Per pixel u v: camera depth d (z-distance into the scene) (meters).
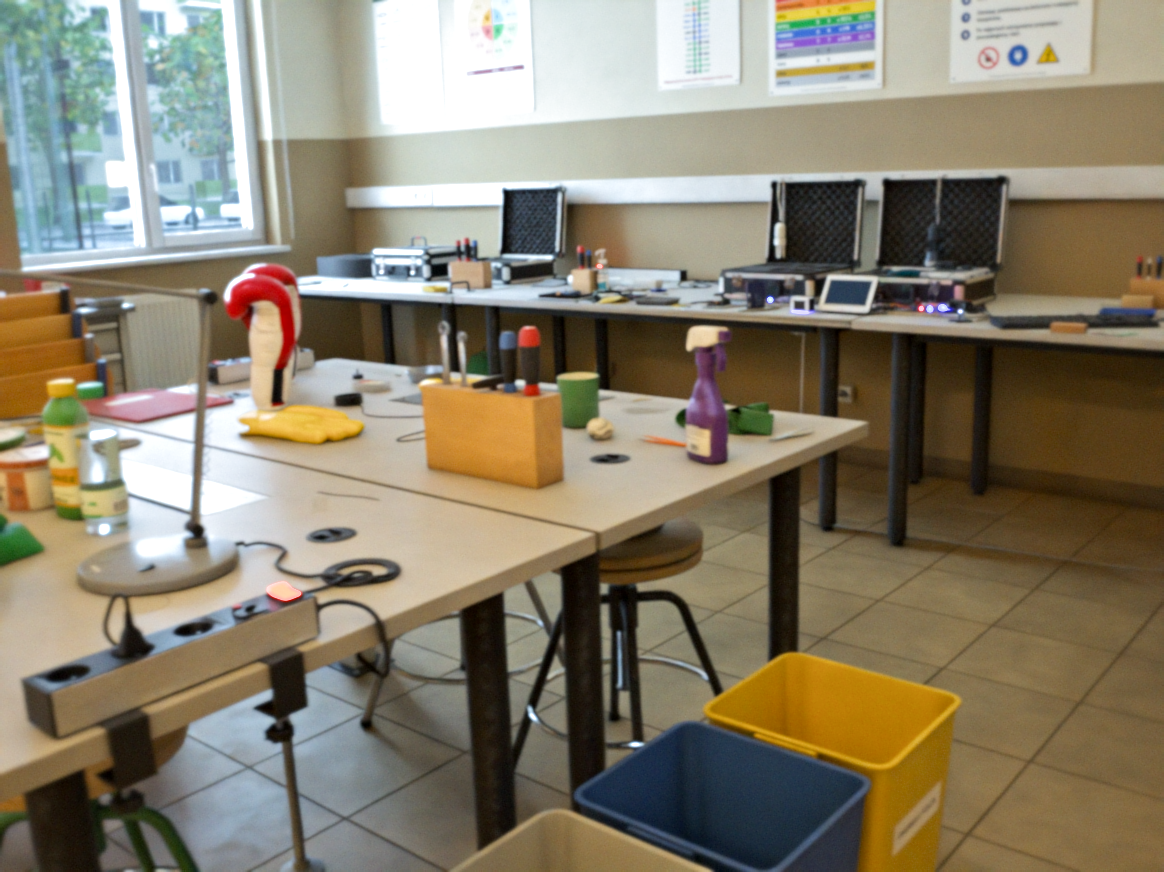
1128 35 3.730
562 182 5.357
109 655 1.067
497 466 1.805
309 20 6.068
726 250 4.912
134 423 2.372
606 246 5.330
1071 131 3.909
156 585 1.354
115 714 1.040
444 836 2.148
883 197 4.168
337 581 1.361
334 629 1.236
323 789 2.329
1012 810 2.157
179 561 1.410
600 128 5.216
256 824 2.206
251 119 5.990
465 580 1.374
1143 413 3.941
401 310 6.351
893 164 4.351
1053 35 3.878
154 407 2.496
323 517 1.653
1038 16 3.896
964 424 4.375
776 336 4.837
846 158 4.470
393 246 6.289
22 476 1.709
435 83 5.828
